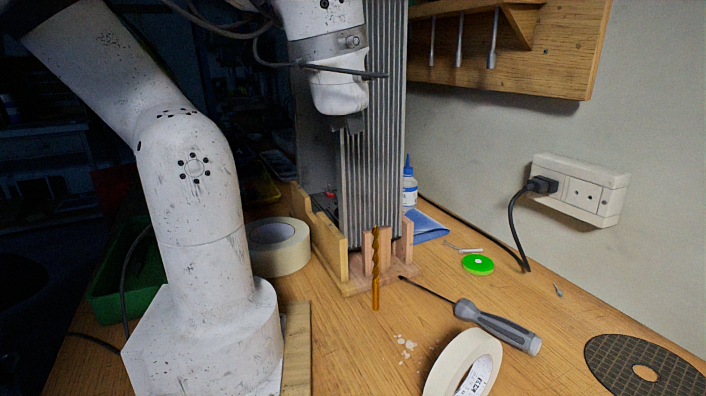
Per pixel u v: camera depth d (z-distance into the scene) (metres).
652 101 0.415
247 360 0.351
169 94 0.377
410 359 0.422
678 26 0.381
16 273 0.911
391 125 0.501
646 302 0.460
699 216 0.394
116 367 0.427
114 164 2.993
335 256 0.546
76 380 0.412
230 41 1.877
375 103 0.484
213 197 0.304
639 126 0.431
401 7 0.453
